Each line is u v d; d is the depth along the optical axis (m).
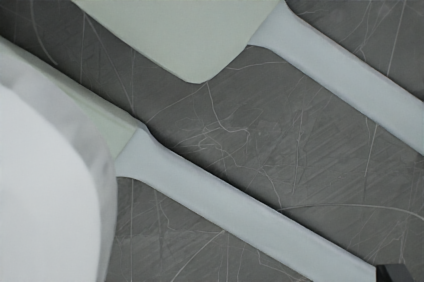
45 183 0.087
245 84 0.383
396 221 0.431
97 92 0.369
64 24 0.354
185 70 0.353
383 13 0.385
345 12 0.381
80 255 0.089
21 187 0.086
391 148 0.414
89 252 0.090
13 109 0.088
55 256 0.088
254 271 0.423
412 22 0.390
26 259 0.087
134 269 0.407
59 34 0.355
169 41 0.348
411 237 0.437
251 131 0.393
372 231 0.430
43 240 0.087
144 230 0.400
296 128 0.398
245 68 0.380
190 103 0.380
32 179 0.087
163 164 0.378
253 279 0.425
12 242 0.086
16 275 0.087
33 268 0.087
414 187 0.426
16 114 0.088
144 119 0.378
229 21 0.352
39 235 0.086
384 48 0.392
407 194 0.426
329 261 0.421
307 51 0.373
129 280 0.409
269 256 0.422
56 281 0.088
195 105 0.381
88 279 0.091
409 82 0.402
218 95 0.382
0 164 0.086
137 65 0.368
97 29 0.358
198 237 0.408
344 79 0.383
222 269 0.418
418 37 0.394
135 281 0.410
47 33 0.354
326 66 0.378
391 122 0.397
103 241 0.094
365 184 0.418
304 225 0.419
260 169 0.402
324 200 0.416
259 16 0.352
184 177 0.383
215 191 0.389
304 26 0.368
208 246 0.411
